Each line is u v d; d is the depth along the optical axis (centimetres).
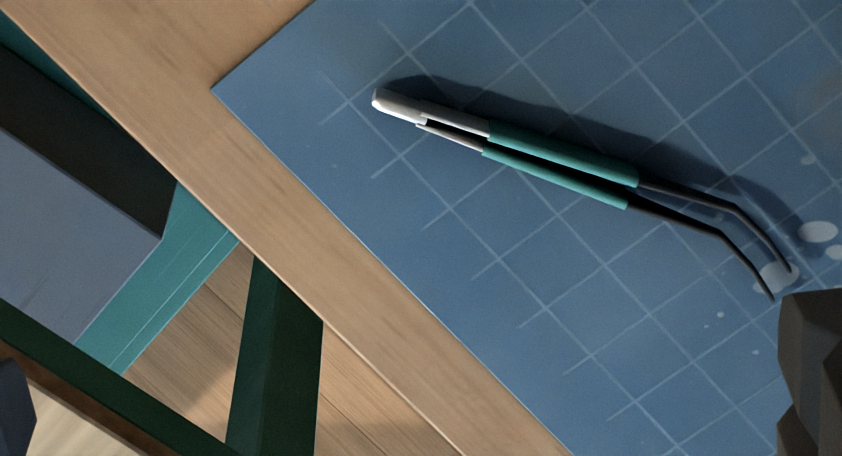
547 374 46.9
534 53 42.2
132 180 105.0
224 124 43.4
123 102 43.1
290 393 81.0
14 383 9.7
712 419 47.6
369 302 45.9
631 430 47.8
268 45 42.1
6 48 106.7
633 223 44.5
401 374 47.1
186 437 72.2
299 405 80.7
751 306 45.8
